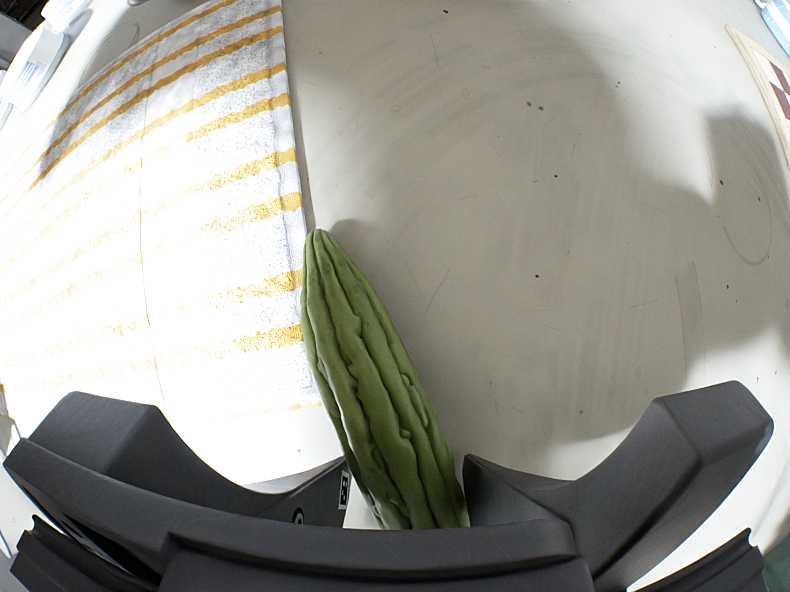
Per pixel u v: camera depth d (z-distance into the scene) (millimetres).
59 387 167
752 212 116
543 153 134
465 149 138
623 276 132
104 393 160
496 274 139
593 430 136
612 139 129
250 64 143
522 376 139
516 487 71
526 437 139
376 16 139
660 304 130
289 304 144
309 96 144
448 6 134
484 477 96
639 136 127
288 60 145
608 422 135
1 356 181
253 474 154
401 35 138
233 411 149
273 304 145
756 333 119
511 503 70
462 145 138
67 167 161
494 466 97
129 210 153
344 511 117
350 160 143
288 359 145
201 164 147
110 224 155
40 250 166
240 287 146
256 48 142
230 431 154
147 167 151
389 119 141
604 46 125
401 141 141
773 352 116
